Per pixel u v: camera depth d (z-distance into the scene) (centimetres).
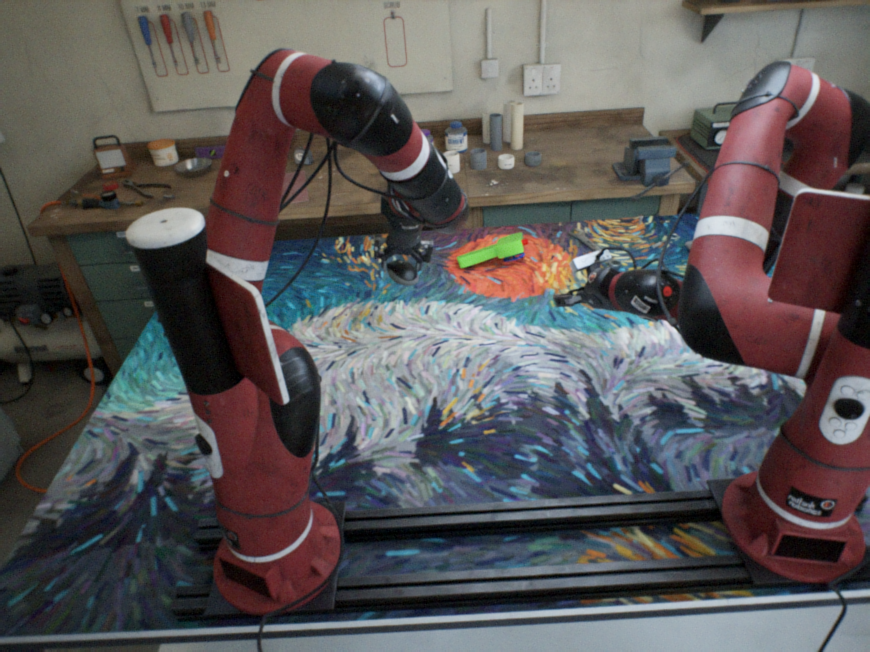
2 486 240.5
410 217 117.6
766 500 94.9
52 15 240.6
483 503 108.8
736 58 255.6
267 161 90.9
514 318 160.2
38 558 109.6
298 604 94.2
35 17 240.8
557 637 157.1
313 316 166.6
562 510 106.6
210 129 268.1
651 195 224.4
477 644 156.9
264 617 91.9
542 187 221.3
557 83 255.9
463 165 242.6
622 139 255.2
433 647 157.0
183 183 245.7
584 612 97.0
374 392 140.3
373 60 250.0
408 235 136.1
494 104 264.6
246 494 85.0
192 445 130.2
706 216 97.1
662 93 263.4
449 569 103.2
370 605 97.2
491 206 225.6
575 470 118.6
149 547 110.2
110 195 225.6
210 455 82.5
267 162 91.0
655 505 106.2
